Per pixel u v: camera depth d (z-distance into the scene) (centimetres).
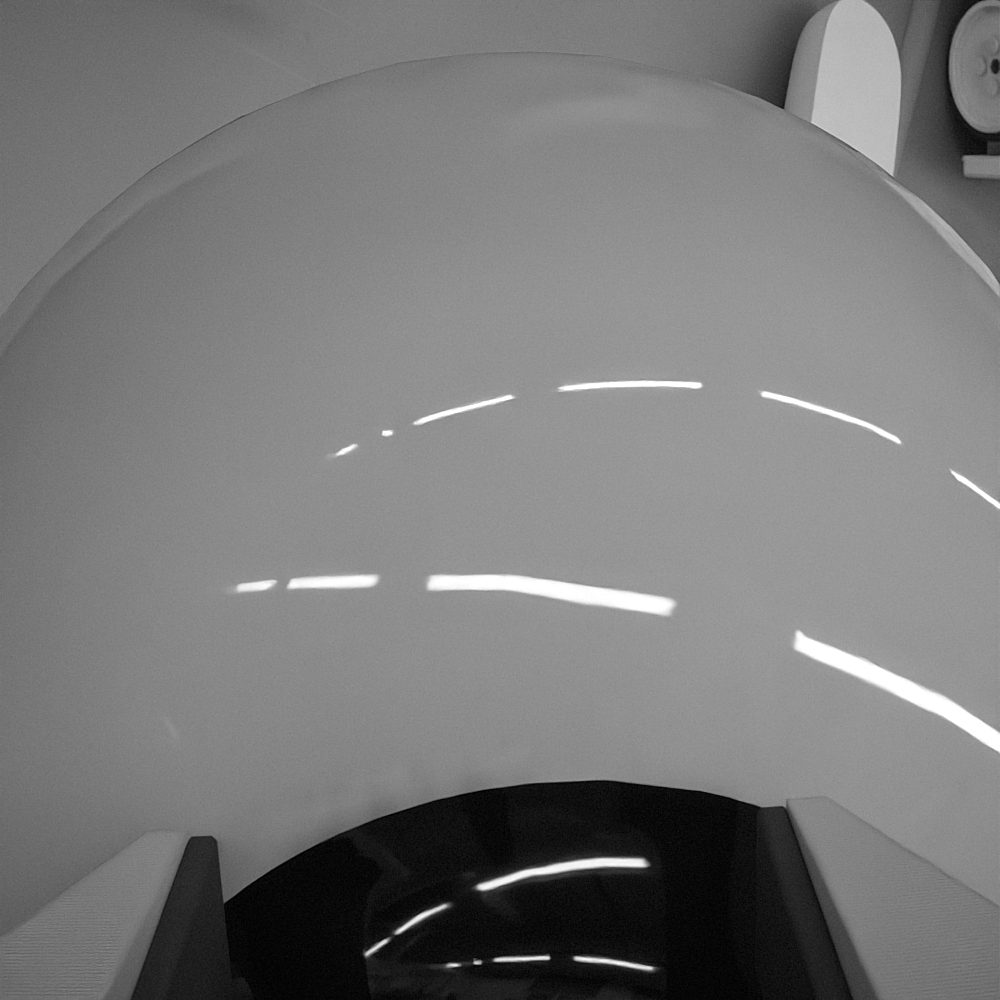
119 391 11.3
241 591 10.4
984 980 7.4
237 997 10.5
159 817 10.5
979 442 11.5
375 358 10.7
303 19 37.1
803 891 8.9
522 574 10.2
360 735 10.3
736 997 10.2
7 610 11.1
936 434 11.3
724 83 44.2
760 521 10.5
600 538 10.3
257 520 10.5
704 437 10.6
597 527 10.3
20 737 10.9
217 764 10.4
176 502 10.7
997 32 46.9
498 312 10.8
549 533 10.3
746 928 10.4
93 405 11.4
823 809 9.7
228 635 10.4
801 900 8.8
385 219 11.4
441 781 10.3
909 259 12.4
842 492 10.7
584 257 11.1
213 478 10.7
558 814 10.3
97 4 34.4
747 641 10.4
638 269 11.1
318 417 10.6
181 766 10.4
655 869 10.3
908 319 11.7
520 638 10.2
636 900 10.3
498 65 13.0
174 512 10.7
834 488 10.7
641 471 10.4
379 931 10.3
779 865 9.2
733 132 12.6
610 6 41.7
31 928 8.5
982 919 8.0
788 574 10.5
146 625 10.6
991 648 11.0
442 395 10.5
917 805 10.8
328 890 10.4
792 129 13.2
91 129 34.8
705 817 10.4
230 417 10.8
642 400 10.6
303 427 10.6
